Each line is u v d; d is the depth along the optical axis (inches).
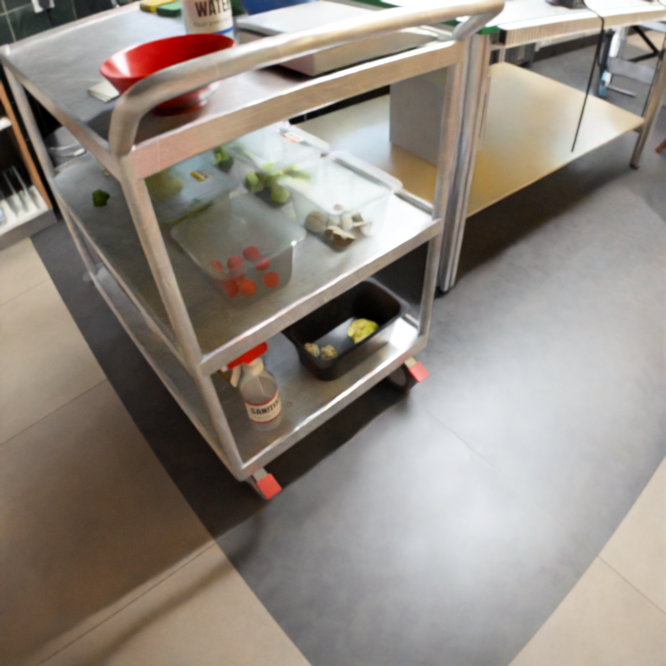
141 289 32.50
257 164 43.24
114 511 42.61
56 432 48.43
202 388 28.82
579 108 78.40
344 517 42.12
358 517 42.07
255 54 15.75
